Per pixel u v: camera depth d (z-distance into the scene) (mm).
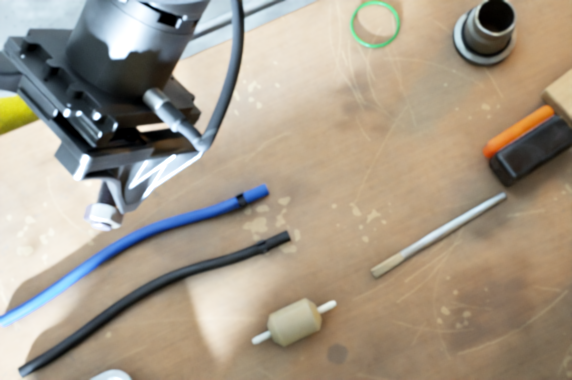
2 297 738
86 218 515
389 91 777
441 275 737
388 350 722
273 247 735
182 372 721
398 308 731
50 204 757
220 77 782
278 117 773
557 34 787
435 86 777
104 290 738
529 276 735
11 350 728
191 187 758
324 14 795
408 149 764
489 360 719
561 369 717
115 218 515
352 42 788
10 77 434
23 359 726
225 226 750
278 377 719
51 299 737
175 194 757
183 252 745
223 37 1757
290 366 720
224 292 736
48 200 757
